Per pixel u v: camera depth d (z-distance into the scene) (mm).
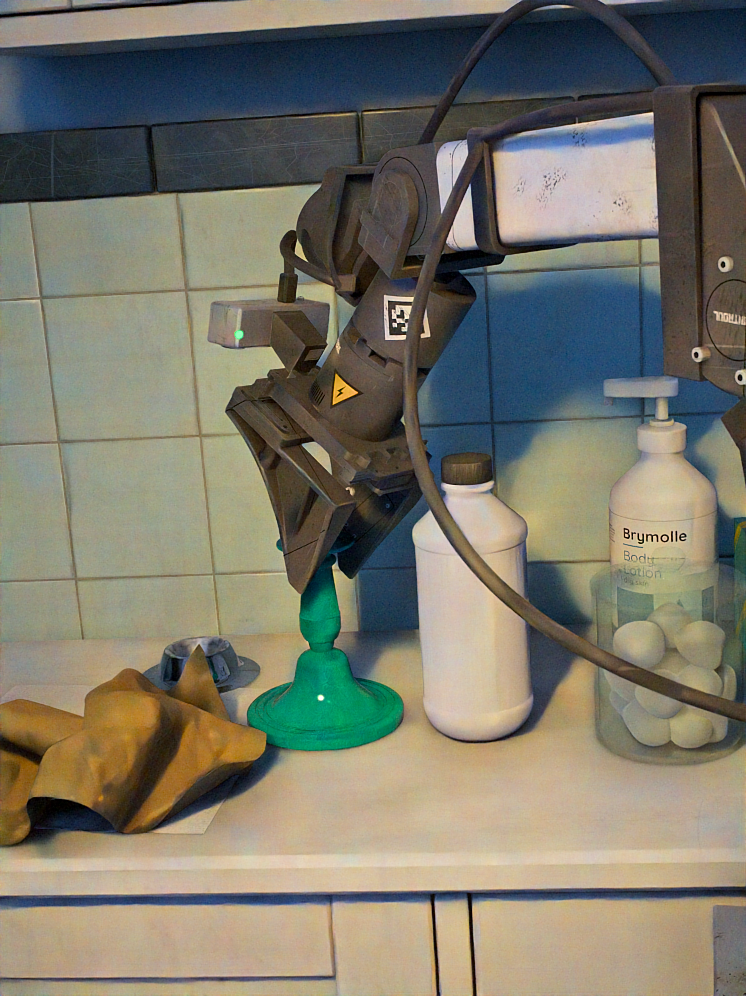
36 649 1120
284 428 875
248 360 1093
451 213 702
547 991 804
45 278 1090
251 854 790
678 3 886
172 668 1020
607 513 1099
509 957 801
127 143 1056
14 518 1142
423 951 805
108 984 835
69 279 1089
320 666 931
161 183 1061
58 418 1117
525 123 678
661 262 618
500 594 602
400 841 793
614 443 1085
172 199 1067
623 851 768
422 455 635
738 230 586
